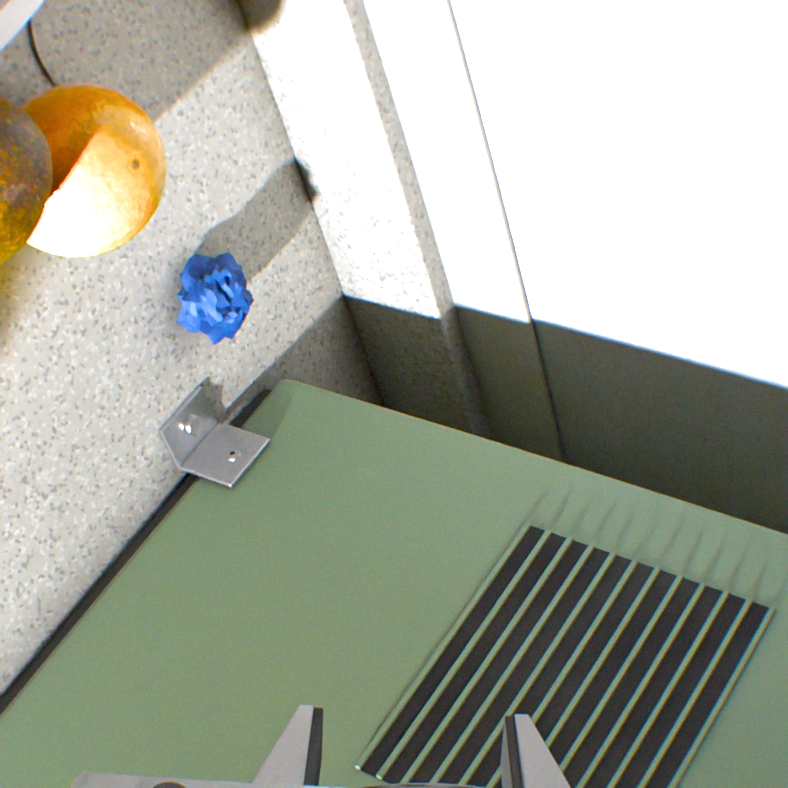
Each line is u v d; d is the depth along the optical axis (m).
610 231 0.727
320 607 0.710
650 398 0.810
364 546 0.728
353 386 0.910
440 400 0.899
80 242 0.612
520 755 0.283
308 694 0.678
